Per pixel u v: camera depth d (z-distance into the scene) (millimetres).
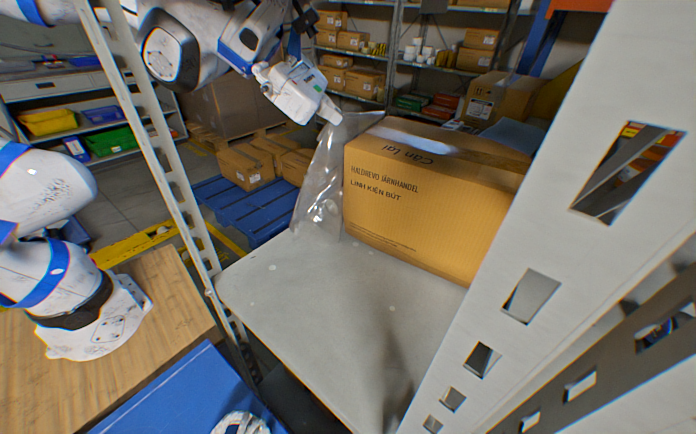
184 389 447
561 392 134
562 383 138
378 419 340
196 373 466
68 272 471
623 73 59
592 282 82
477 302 114
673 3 51
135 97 305
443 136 524
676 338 83
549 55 2489
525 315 463
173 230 2061
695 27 50
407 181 443
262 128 3499
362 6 3333
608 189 801
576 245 80
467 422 162
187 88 415
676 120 57
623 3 54
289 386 802
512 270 97
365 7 3316
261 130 3493
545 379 385
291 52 398
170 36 358
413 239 503
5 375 528
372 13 3297
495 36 2226
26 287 435
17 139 405
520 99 1008
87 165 2713
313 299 470
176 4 342
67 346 533
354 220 555
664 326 403
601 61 60
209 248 469
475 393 144
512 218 88
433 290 495
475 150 481
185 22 357
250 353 707
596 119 65
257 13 322
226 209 2181
